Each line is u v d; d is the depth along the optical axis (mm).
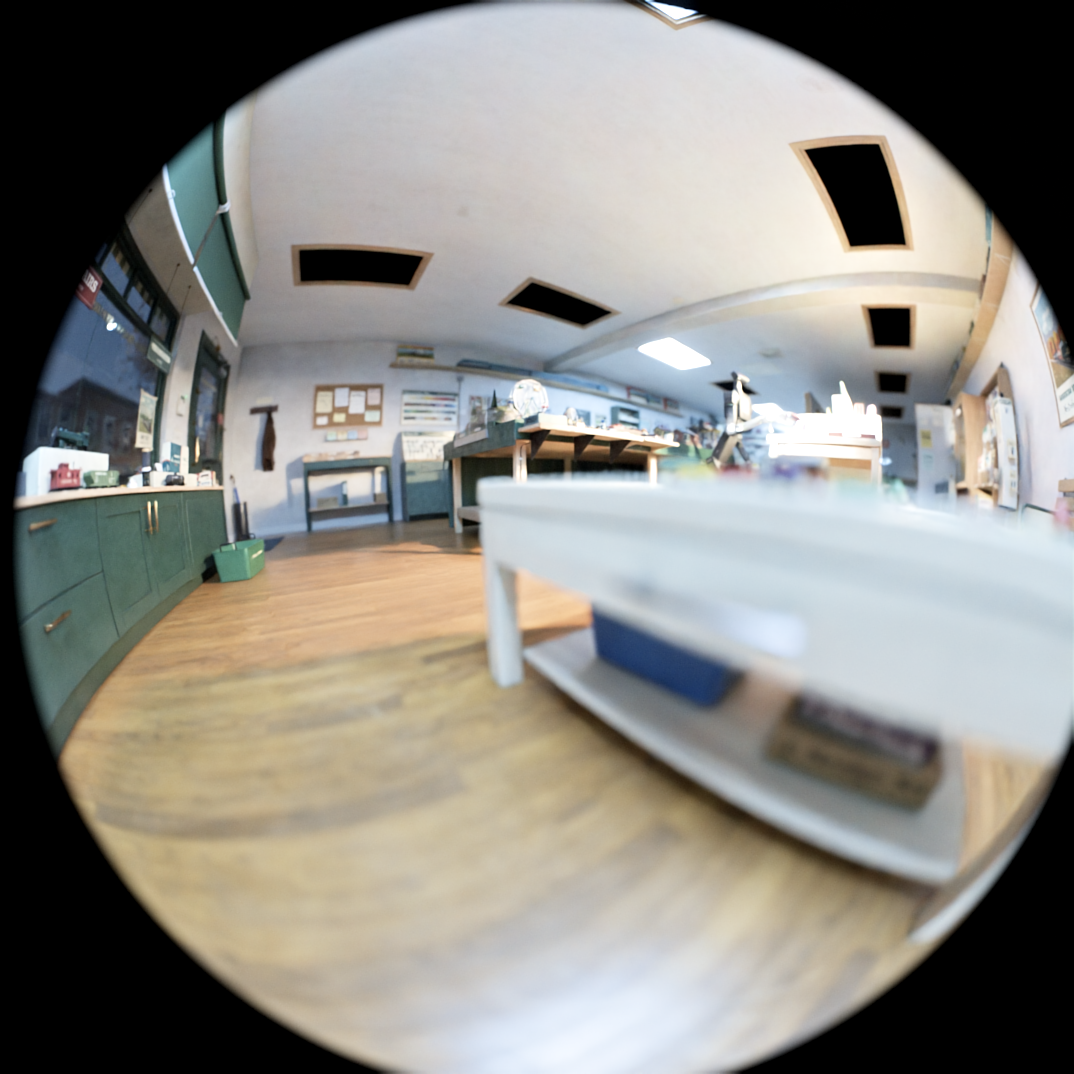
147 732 261
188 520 1108
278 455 3295
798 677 232
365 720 595
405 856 307
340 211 1206
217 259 653
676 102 512
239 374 2655
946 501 2322
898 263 1003
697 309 2986
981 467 1232
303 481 3582
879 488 222
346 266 1926
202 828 175
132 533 555
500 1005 105
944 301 889
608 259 2352
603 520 418
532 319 3708
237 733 429
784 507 236
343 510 3995
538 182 1352
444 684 770
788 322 2877
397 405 4180
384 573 1750
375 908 208
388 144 737
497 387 5043
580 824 397
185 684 492
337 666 788
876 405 4690
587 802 440
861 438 1389
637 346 4536
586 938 208
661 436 2767
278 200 779
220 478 2496
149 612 674
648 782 474
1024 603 58
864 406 5029
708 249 1958
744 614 276
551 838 371
